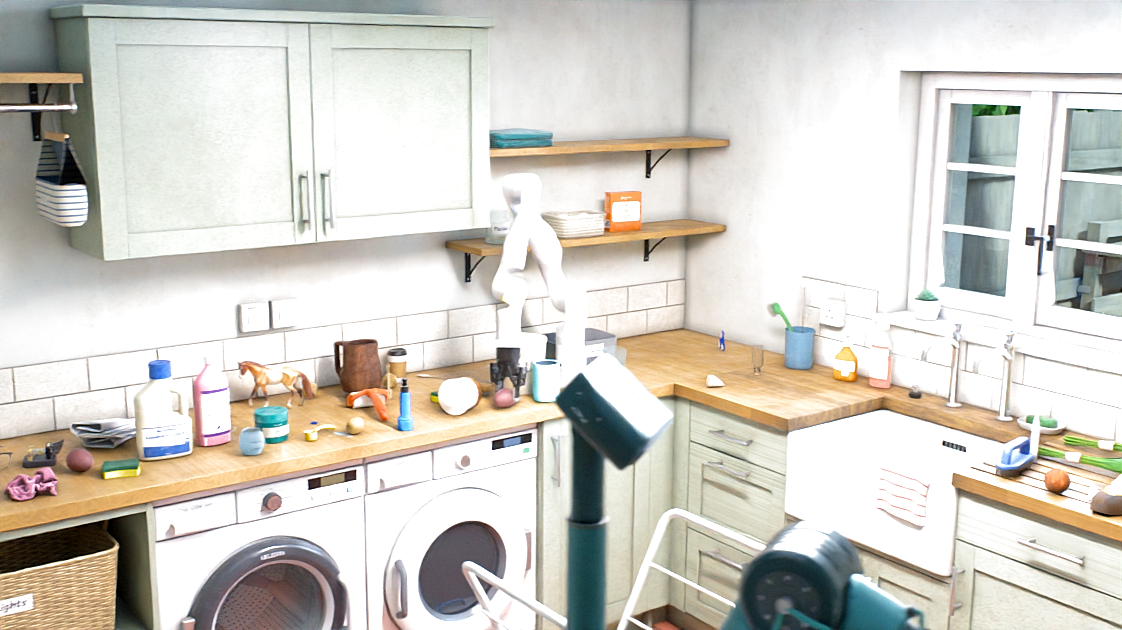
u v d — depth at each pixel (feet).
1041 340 12.018
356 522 11.268
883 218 13.110
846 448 12.368
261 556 10.579
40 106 9.955
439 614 11.902
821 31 13.507
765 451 12.268
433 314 13.560
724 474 12.839
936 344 11.973
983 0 11.837
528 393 12.667
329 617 11.136
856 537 11.313
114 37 10.087
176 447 10.540
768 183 14.416
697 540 13.272
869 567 11.334
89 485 9.868
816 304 13.984
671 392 13.188
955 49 12.152
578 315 12.790
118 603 10.778
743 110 14.611
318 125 11.304
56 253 11.068
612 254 15.009
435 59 11.956
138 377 11.679
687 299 15.809
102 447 10.827
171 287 11.759
